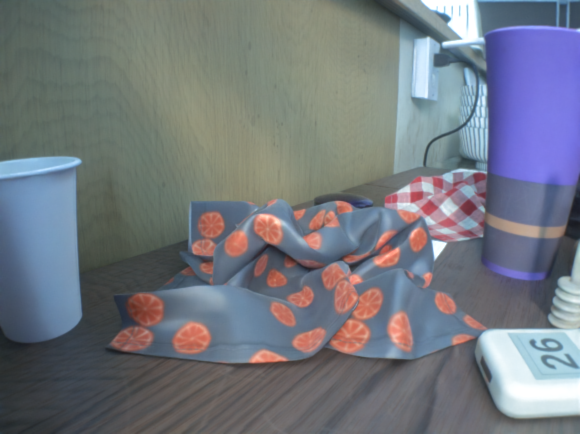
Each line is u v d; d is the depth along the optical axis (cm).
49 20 20.7
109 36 24.4
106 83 25.1
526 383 12.2
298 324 19.4
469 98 76.4
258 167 40.0
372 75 57.4
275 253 24.7
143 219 29.9
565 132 20.7
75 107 23.7
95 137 25.3
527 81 20.9
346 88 51.7
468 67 112.5
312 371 16.2
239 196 38.5
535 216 23.1
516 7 439.9
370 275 22.8
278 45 38.8
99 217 26.8
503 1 448.3
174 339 18.0
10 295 15.8
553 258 24.3
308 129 46.1
